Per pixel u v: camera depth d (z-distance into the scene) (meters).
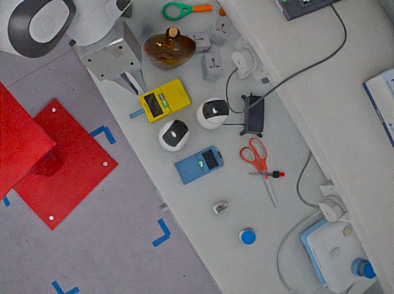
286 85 0.525
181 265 1.758
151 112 0.894
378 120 0.547
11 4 0.401
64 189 1.697
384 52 0.568
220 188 0.926
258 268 0.915
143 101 0.894
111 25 0.533
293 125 0.983
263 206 0.939
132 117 0.891
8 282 1.594
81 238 1.692
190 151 0.925
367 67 0.556
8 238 1.626
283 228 0.941
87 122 1.770
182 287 1.744
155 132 0.916
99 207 1.728
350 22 0.563
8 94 0.867
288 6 0.526
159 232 1.762
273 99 0.983
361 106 0.544
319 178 0.977
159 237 1.758
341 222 0.864
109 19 0.526
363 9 0.572
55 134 1.723
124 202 1.752
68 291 1.644
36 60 1.762
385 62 0.565
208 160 0.905
